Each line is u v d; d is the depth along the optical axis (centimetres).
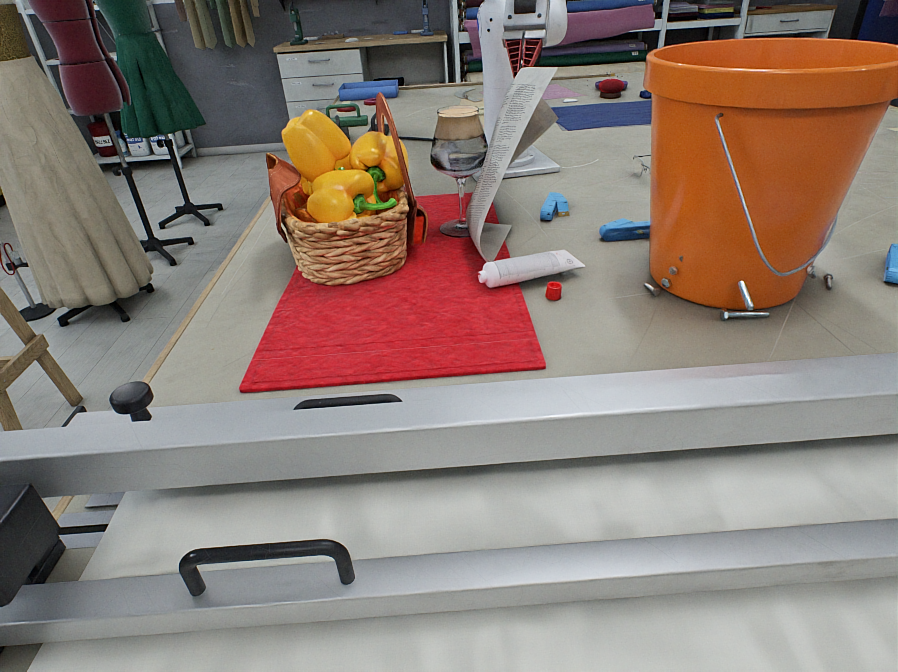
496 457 37.2
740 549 37.6
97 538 44.9
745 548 37.6
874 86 51.3
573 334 66.0
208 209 382.9
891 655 34.2
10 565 32.0
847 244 82.1
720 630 36.0
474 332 66.8
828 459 47.3
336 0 448.1
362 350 64.9
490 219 96.9
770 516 43.1
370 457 36.7
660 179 66.7
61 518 46.9
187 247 328.1
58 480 36.5
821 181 57.7
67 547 44.4
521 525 43.7
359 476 48.6
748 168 57.6
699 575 36.6
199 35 440.0
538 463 48.7
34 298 282.9
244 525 45.1
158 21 449.9
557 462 48.6
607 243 87.0
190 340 69.7
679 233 66.7
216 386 61.3
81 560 43.3
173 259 305.9
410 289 76.9
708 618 36.7
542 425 35.9
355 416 36.8
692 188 62.5
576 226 93.4
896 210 91.6
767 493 44.9
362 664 35.5
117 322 257.4
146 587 37.7
